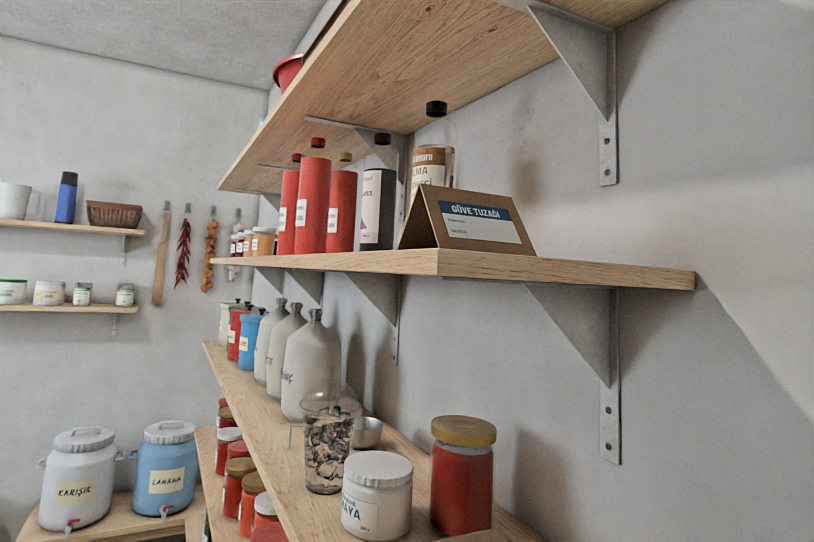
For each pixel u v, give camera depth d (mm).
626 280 420
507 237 476
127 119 2524
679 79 500
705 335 450
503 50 653
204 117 2694
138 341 2450
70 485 1997
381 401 1066
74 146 2408
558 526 584
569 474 577
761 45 432
